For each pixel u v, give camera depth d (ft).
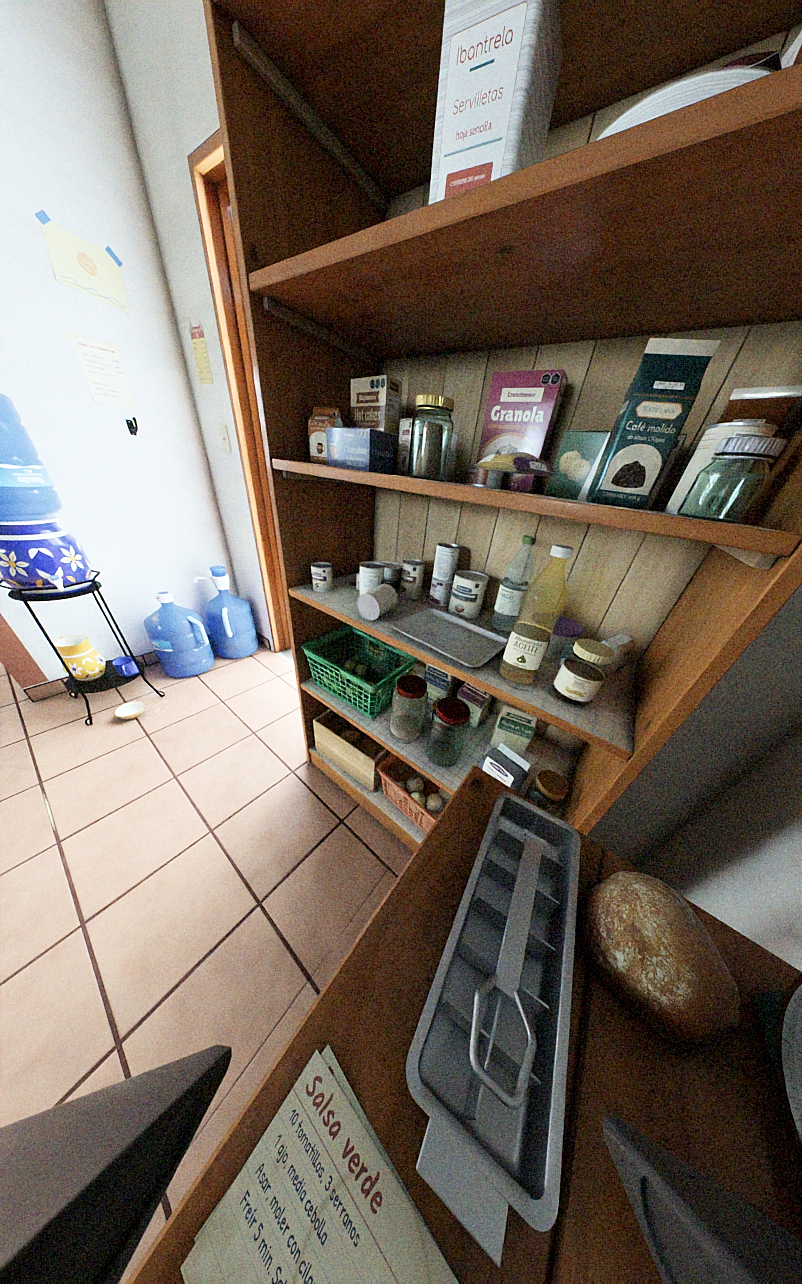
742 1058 0.677
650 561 2.168
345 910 3.030
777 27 1.242
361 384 2.312
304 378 2.332
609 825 3.325
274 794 3.978
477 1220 0.442
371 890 3.200
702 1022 0.629
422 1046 0.567
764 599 1.058
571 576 2.514
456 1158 0.481
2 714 4.557
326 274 1.614
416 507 3.141
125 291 3.998
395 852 3.546
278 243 1.900
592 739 1.656
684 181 0.921
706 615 1.481
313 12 1.376
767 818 1.984
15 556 3.442
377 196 2.200
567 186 0.983
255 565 5.856
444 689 3.327
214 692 5.512
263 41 1.495
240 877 3.168
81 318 3.810
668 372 1.402
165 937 2.715
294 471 2.265
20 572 3.522
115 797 3.710
